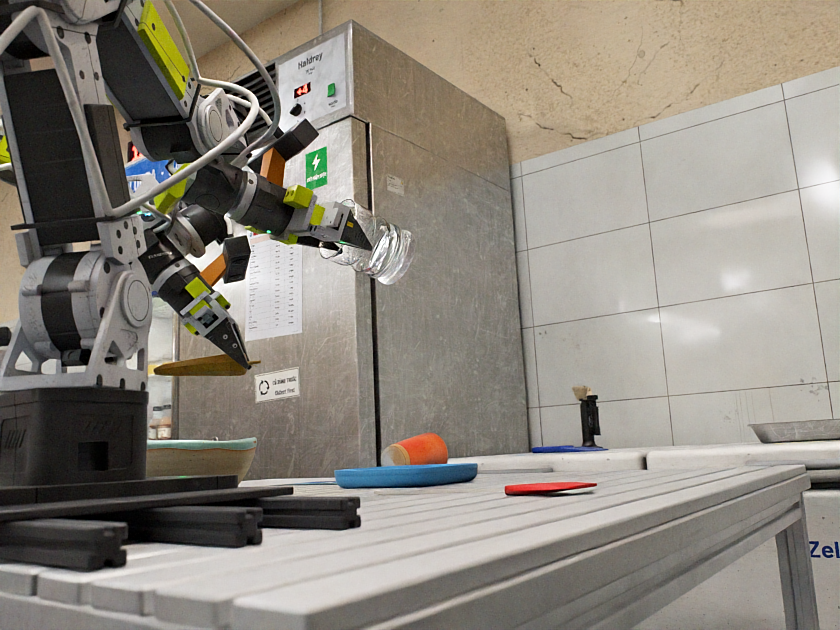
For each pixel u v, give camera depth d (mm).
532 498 668
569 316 2202
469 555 333
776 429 1427
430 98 2035
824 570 1128
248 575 304
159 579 302
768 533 803
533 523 457
